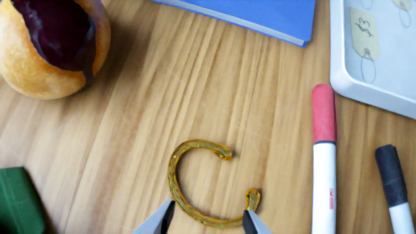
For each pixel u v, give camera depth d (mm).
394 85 265
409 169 241
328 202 207
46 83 184
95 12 189
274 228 214
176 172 221
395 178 218
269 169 229
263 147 235
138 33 258
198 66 252
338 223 220
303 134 242
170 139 229
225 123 238
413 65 277
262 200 221
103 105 233
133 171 218
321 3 294
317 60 268
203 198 217
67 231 198
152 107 236
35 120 223
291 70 261
